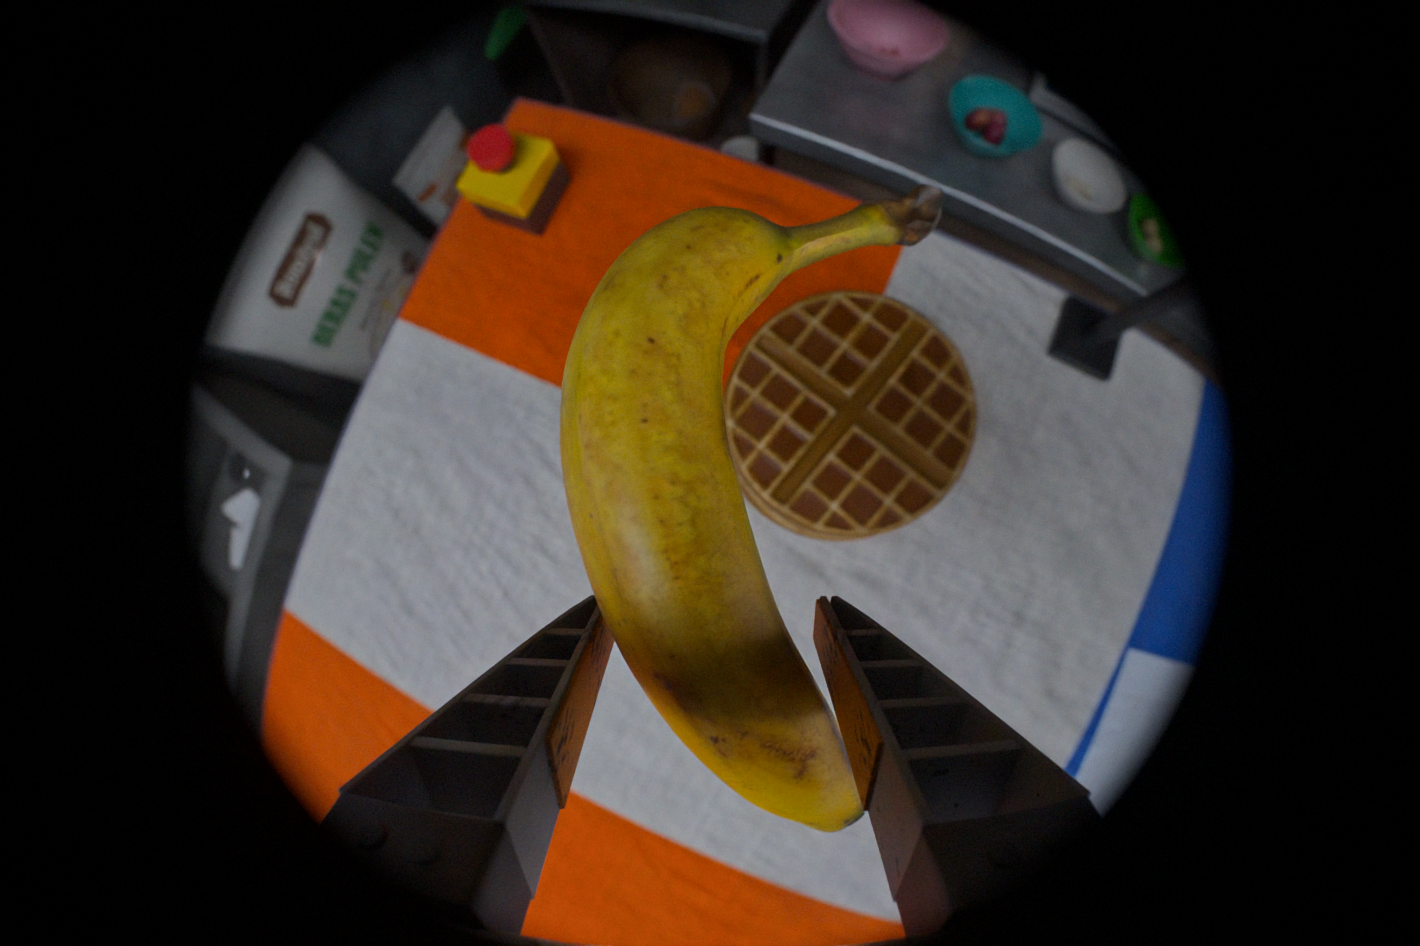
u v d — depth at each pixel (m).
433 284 0.424
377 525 0.415
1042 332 0.372
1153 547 0.352
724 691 0.086
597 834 0.380
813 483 0.310
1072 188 0.441
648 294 0.092
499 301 0.416
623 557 0.086
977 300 0.378
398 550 0.411
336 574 0.416
